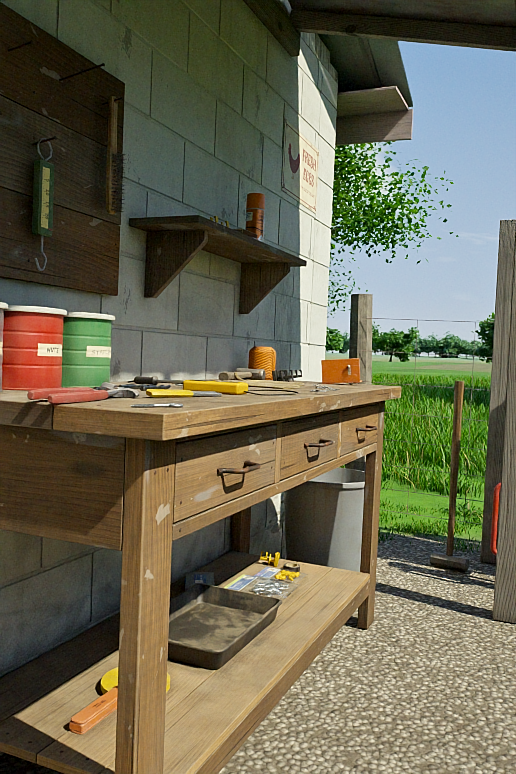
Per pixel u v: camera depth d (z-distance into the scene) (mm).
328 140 3407
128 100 1864
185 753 1267
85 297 1745
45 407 1063
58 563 1712
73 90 1625
